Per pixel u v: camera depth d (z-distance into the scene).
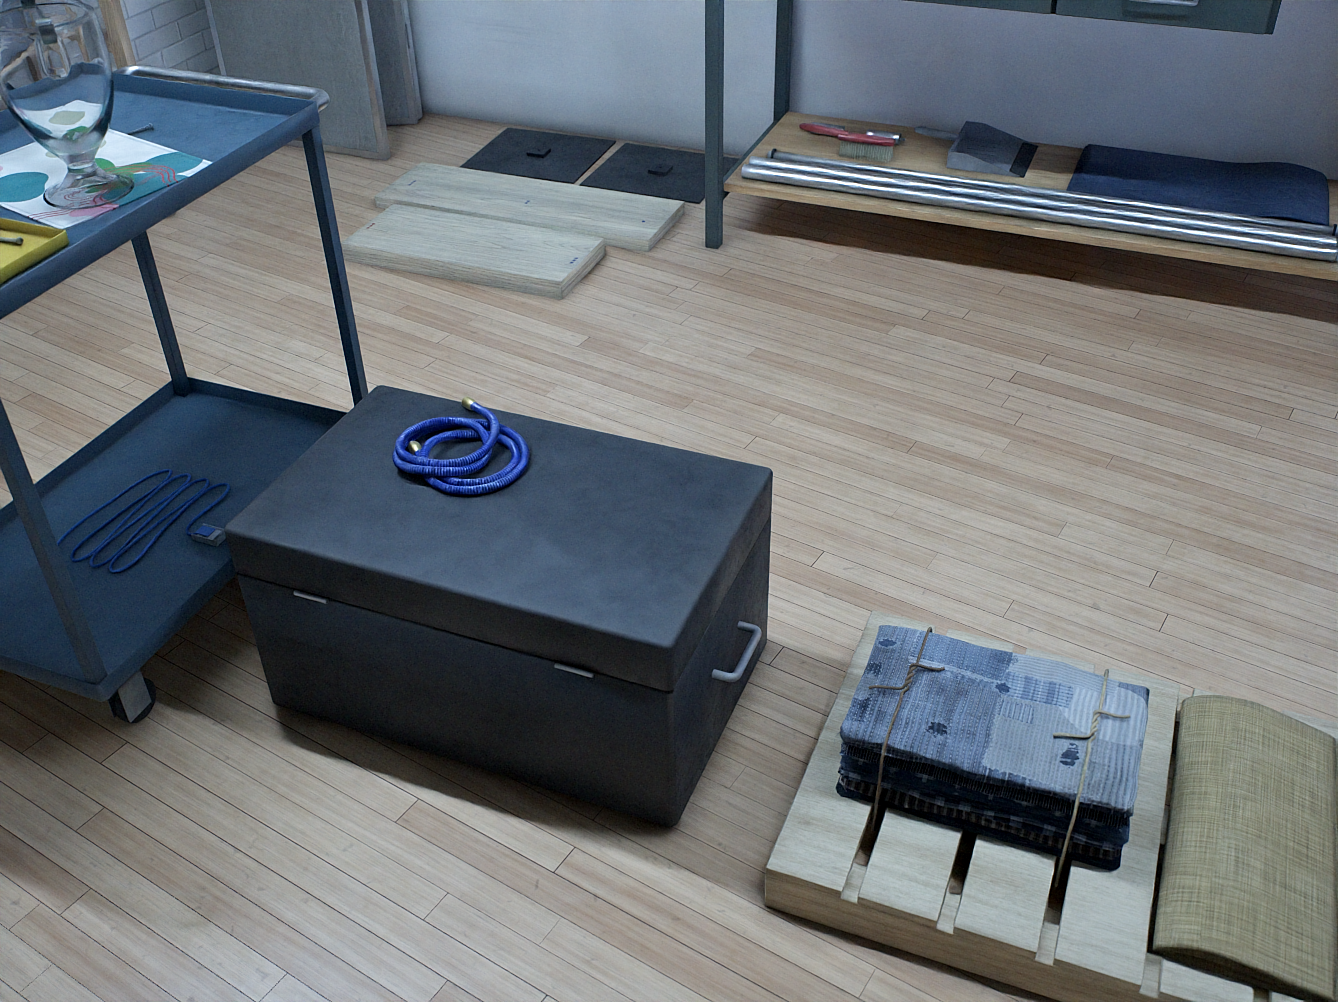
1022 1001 1.814
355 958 1.887
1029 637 2.400
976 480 2.792
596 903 1.955
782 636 2.414
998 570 2.553
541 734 2.027
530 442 2.212
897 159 3.720
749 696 2.292
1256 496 2.729
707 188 3.594
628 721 1.928
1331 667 2.324
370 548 1.991
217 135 2.241
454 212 3.866
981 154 3.729
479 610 1.912
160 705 2.300
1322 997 1.696
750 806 2.097
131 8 4.201
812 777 2.022
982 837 1.925
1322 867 1.849
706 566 1.942
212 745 2.223
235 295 3.526
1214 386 3.073
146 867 2.022
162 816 2.102
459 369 3.196
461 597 1.911
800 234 3.763
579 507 2.064
